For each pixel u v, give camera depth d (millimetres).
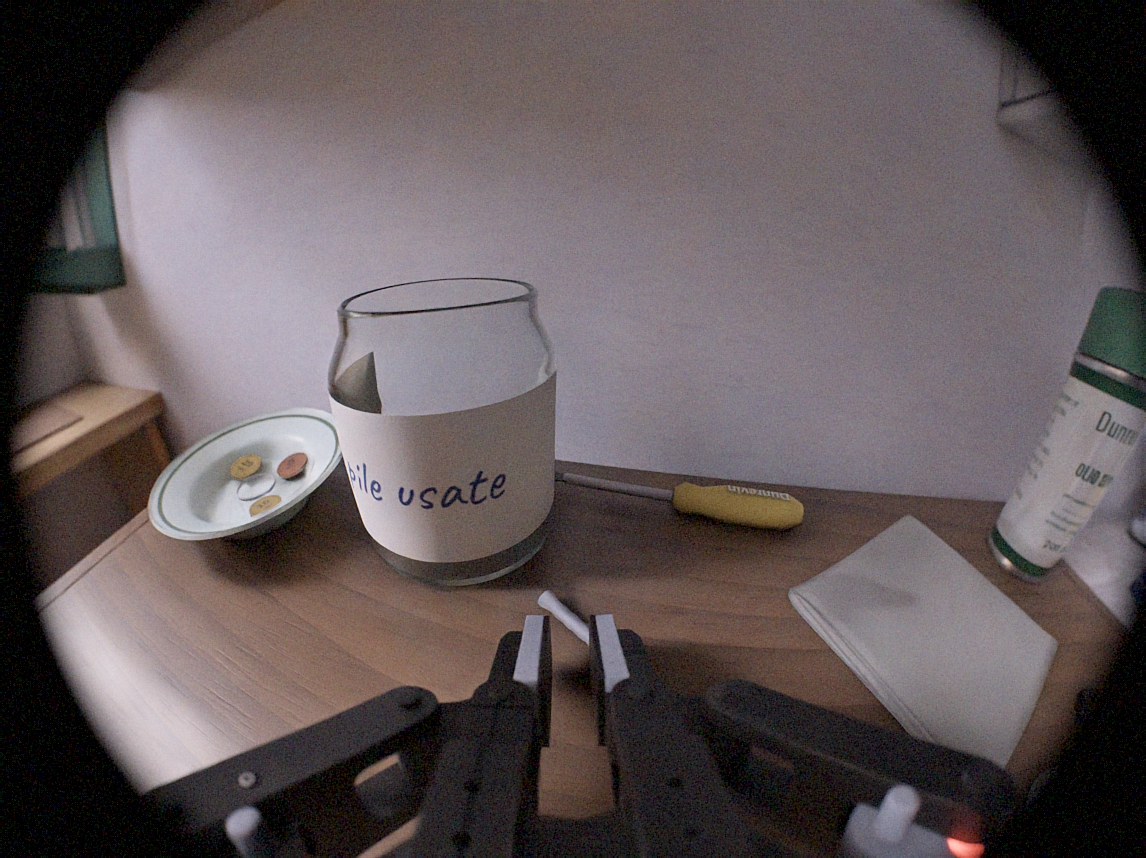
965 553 152
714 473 232
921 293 161
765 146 146
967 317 159
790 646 120
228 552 129
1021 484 135
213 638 91
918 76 105
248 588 116
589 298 195
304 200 181
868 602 127
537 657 83
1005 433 183
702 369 204
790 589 141
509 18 126
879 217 149
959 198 130
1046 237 120
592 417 226
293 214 186
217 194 179
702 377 206
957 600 118
